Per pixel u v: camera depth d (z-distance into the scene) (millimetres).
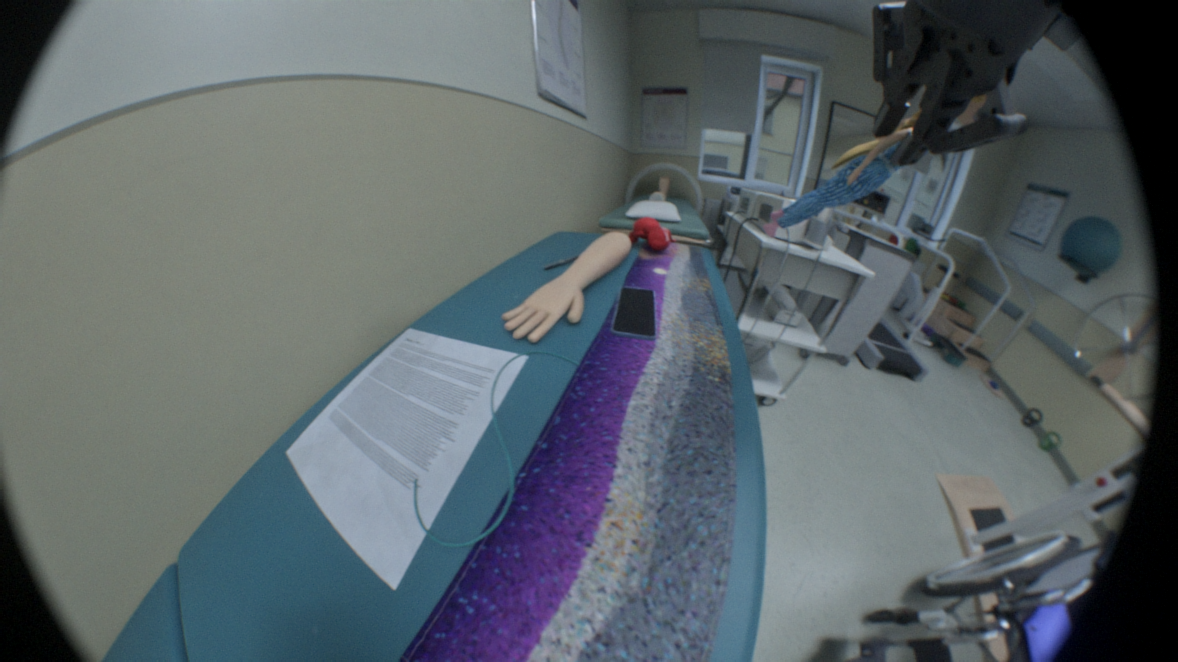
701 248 726
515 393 283
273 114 113
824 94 886
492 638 78
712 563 112
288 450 178
